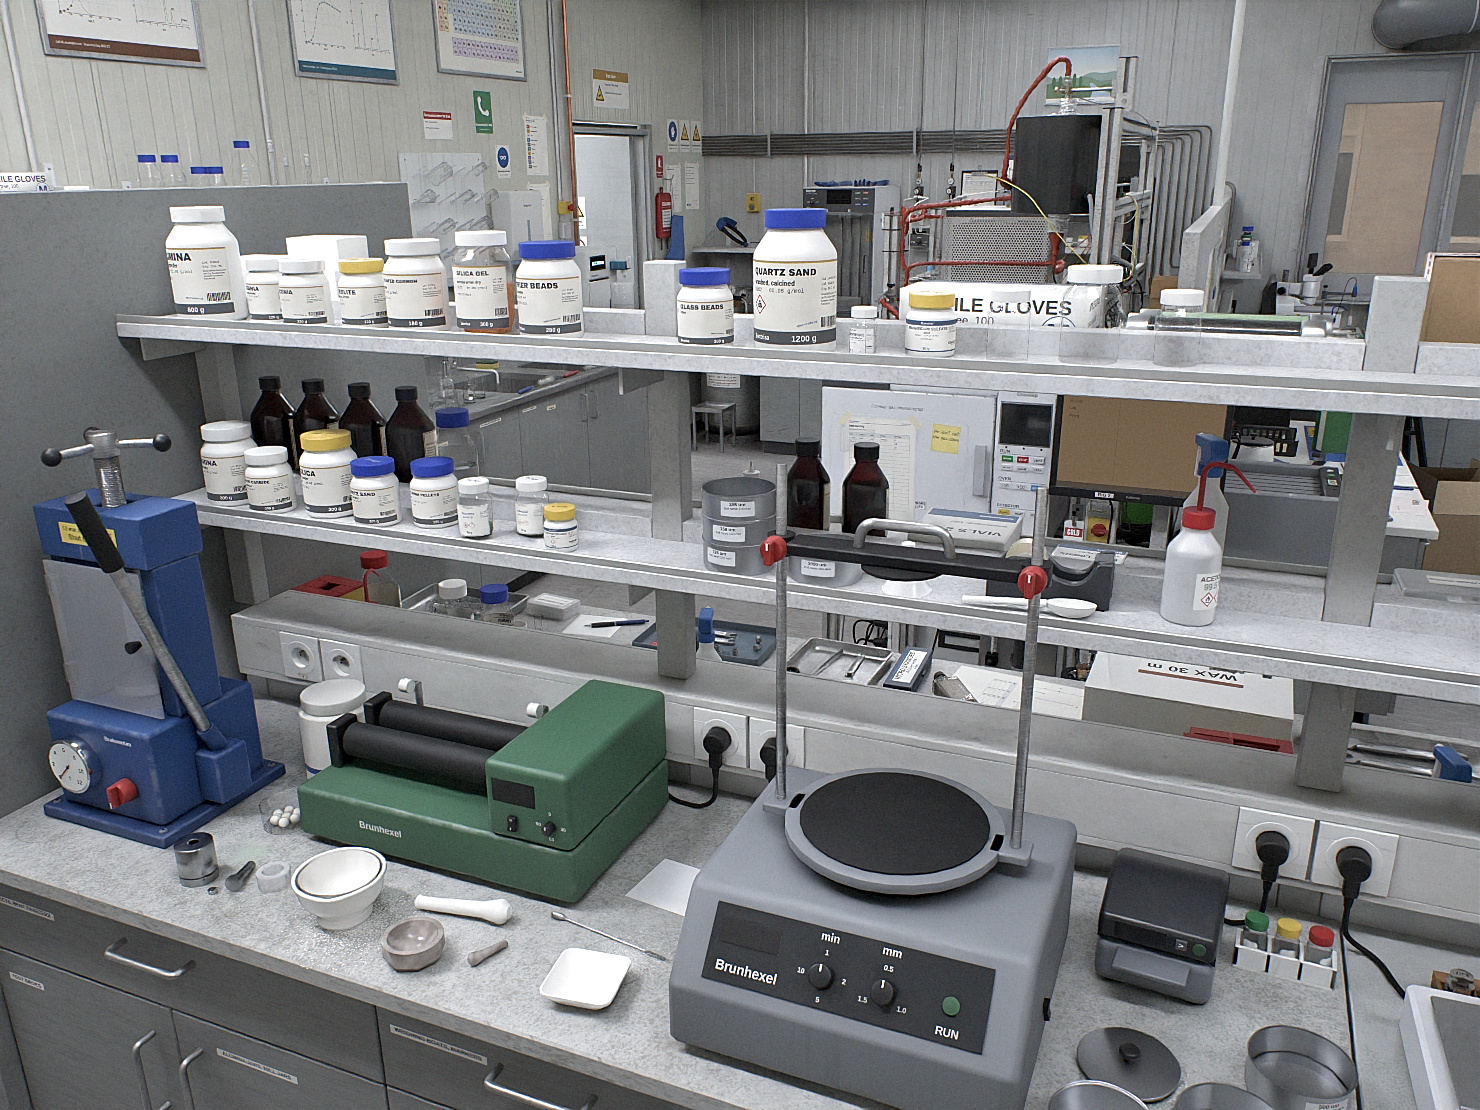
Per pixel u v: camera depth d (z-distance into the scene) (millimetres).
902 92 7343
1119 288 2962
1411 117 6264
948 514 1680
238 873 1577
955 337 1455
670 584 1565
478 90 5623
